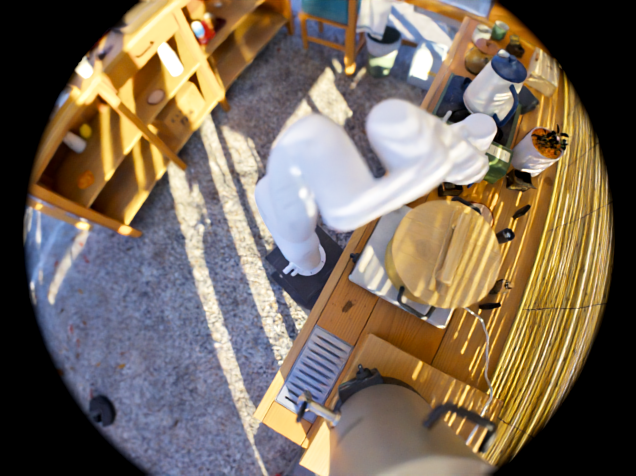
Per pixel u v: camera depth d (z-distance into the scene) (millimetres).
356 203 309
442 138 404
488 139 521
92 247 1641
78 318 1515
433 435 291
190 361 1414
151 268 1579
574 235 594
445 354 682
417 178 315
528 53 956
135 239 1653
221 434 1298
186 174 1737
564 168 751
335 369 692
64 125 887
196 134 1841
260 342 1420
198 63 1412
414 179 314
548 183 792
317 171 332
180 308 1493
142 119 1325
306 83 1881
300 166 359
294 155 357
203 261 1567
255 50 1802
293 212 408
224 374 1386
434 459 230
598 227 505
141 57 1069
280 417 666
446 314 654
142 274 1568
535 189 789
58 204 1042
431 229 556
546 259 676
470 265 530
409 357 593
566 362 436
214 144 1789
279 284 1488
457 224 511
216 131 1834
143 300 1530
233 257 1563
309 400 470
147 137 1353
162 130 1602
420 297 520
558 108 871
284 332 1425
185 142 1808
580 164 665
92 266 1606
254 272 1527
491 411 544
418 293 523
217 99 1703
